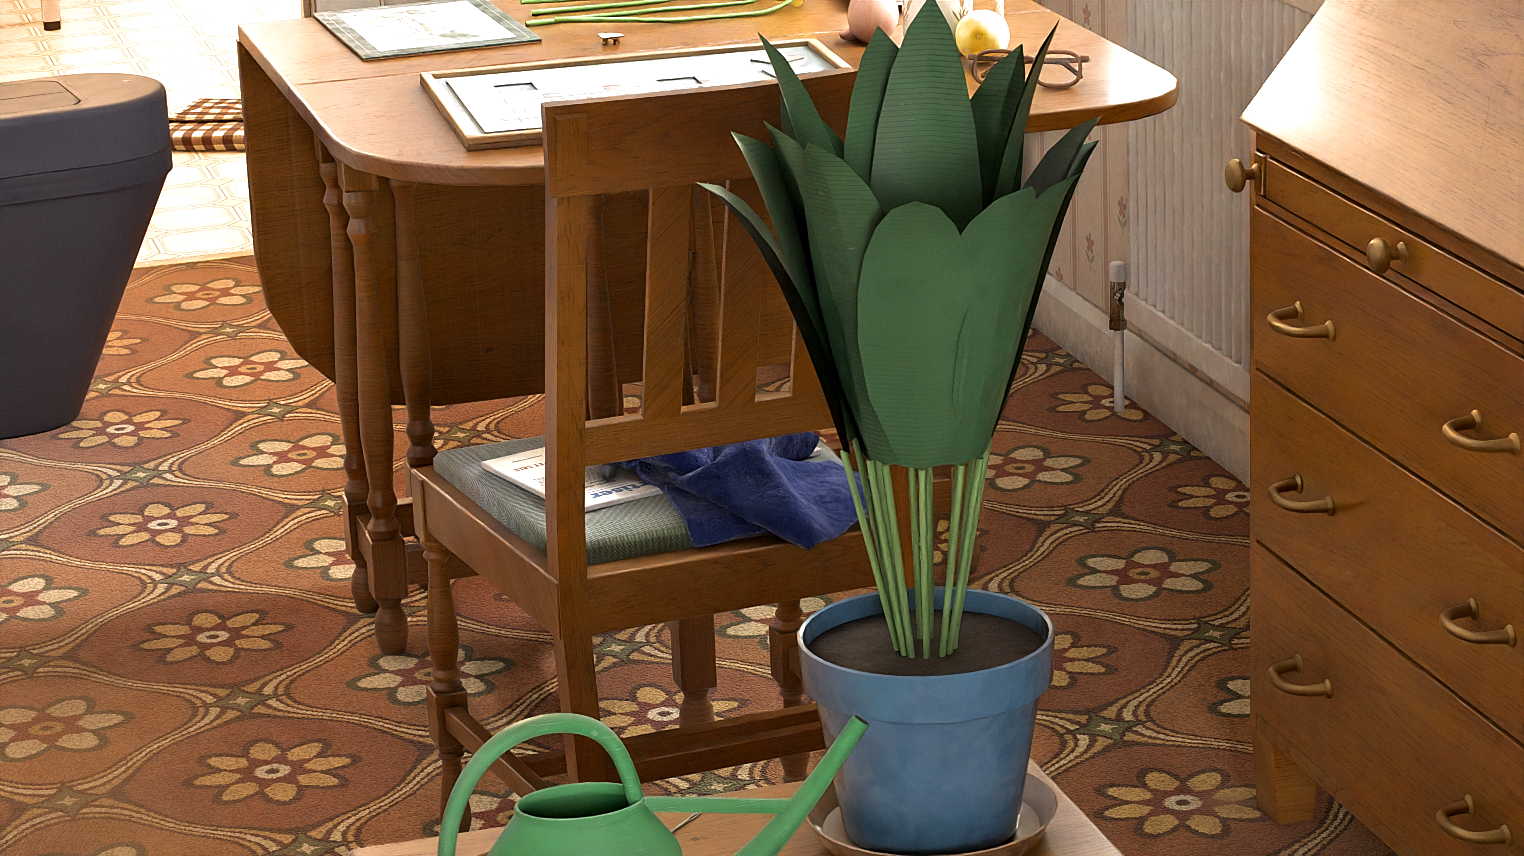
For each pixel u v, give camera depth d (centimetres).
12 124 541.5
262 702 451.5
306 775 429.5
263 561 499.5
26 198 545.2
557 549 358.8
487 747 255.9
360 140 403.6
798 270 274.3
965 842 278.4
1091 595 474.8
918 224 257.7
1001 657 278.3
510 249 484.1
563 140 340.0
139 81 561.3
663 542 367.0
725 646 463.0
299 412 562.0
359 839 411.8
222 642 471.3
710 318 485.6
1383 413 362.8
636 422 357.5
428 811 418.4
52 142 544.5
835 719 277.2
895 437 269.9
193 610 482.7
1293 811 405.2
